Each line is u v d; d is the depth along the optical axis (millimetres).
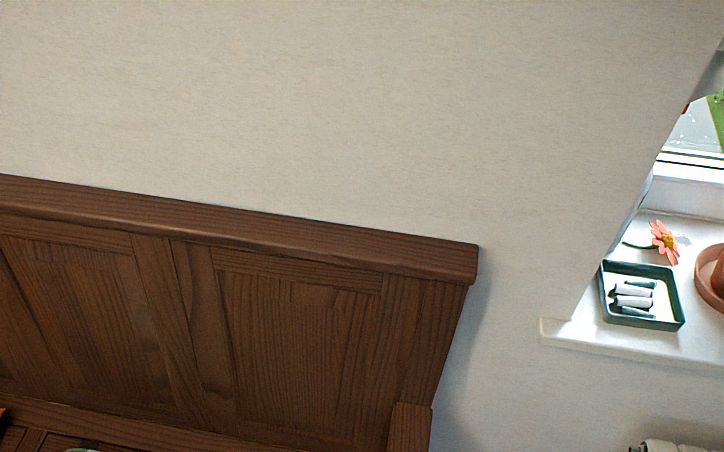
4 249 946
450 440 1192
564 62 603
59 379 1219
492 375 1008
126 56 693
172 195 843
